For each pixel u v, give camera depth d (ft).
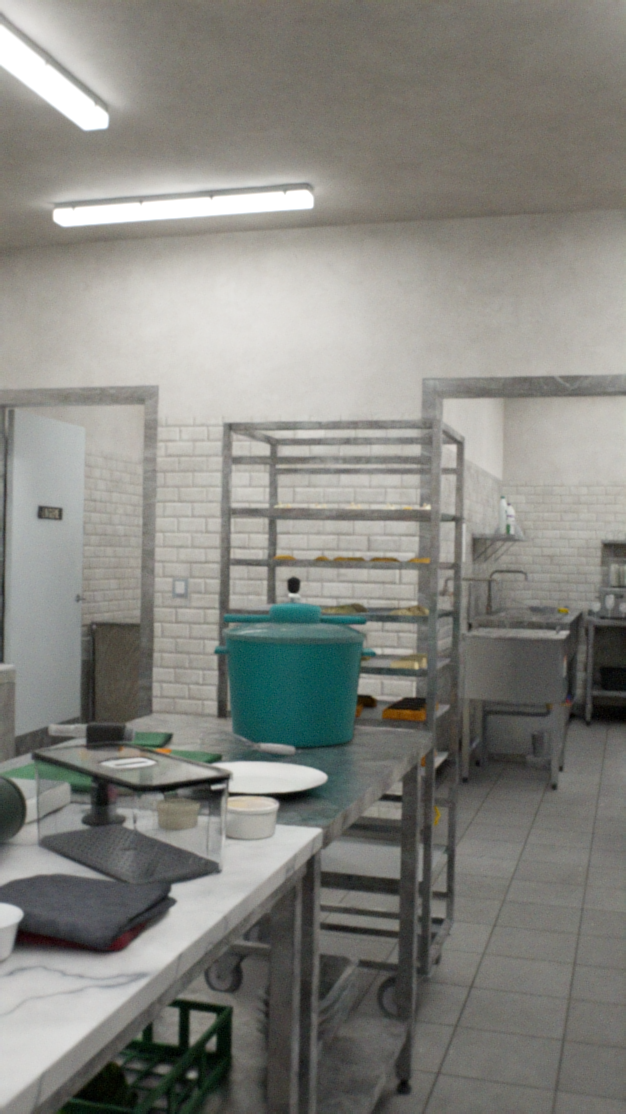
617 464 30.297
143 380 17.979
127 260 18.054
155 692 17.936
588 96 12.008
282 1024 5.570
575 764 23.273
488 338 16.418
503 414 31.144
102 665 23.620
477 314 16.462
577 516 30.602
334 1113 7.236
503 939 12.510
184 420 17.780
